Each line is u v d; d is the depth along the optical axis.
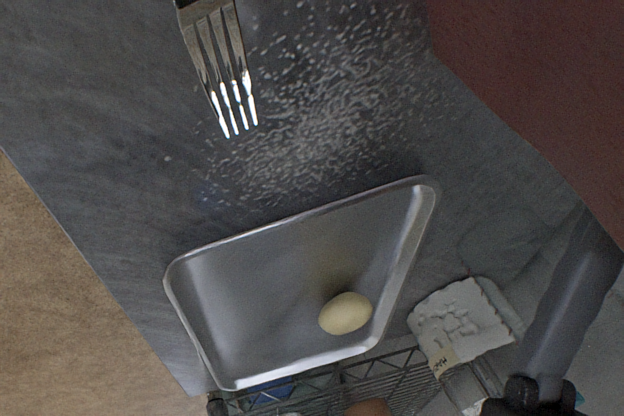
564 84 0.130
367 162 0.265
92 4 0.162
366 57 0.204
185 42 0.178
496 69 0.162
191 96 0.202
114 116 0.202
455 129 0.257
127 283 0.320
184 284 0.331
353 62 0.205
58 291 1.517
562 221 0.398
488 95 0.179
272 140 0.234
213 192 0.259
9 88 0.181
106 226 0.264
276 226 0.276
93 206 0.248
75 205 0.244
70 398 2.380
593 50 0.112
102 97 0.193
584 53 0.115
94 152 0.217
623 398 0.389
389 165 0.271
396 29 0.195
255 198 0.271
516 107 0.163
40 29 0.165
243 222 0.288
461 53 0.182
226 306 0.376
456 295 0.427
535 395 0.207
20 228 1.225
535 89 0.145
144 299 0.343
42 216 1.204
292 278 0.360
